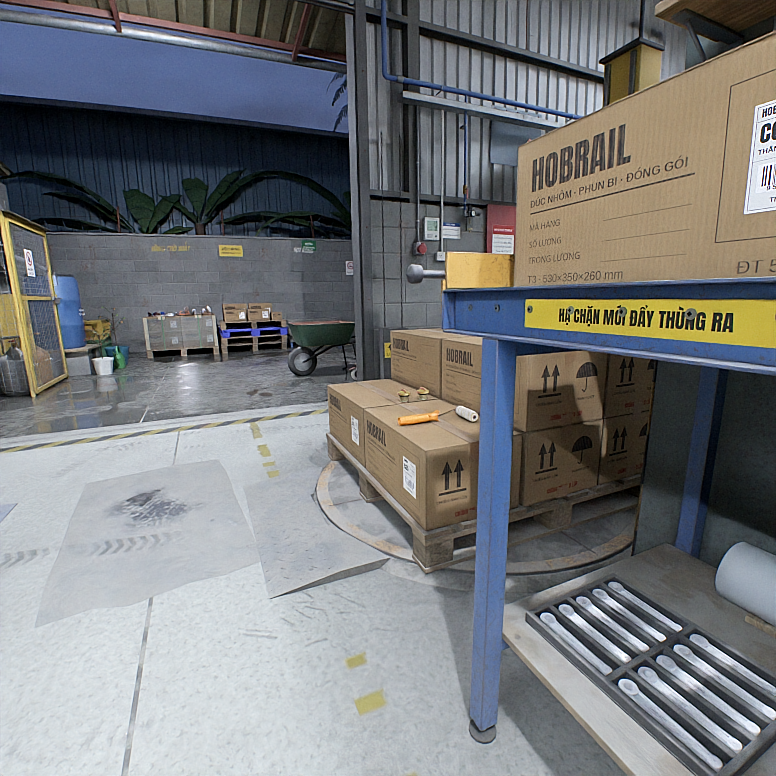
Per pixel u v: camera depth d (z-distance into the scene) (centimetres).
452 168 362.6
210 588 126.7
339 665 99.0
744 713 58.5
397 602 119.9
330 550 140.5
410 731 82.9
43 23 365.4
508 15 357.2
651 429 115.3
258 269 812.9
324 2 282.3
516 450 134.3
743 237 45.1
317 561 135.7
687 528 98.5
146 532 158.3
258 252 807.1
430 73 341.4
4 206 515.9
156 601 121.1
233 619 114.0
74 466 224.2
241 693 91.8
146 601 121.1
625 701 60.5
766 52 41.0
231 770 75.8
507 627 78.1
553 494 144.6
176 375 503.7
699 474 94.9
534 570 127.2
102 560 140.7
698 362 37.4
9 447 255.4
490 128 372.4
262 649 103.9
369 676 95.9
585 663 67.1
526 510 139.1
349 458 187.3
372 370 347.8
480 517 72.7
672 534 112.3
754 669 65.2
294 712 87.3
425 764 76.6
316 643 105.6
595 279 63.2
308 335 450.8
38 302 474.2
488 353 66.1
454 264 76.9
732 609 80.1
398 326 358.4
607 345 49.1
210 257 775.5
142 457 236.4
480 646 76.7
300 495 180.8
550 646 73.4
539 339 58.4
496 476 68.7
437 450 122.4
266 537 153.1
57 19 367.1
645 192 54.6
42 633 108.4
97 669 97.6
